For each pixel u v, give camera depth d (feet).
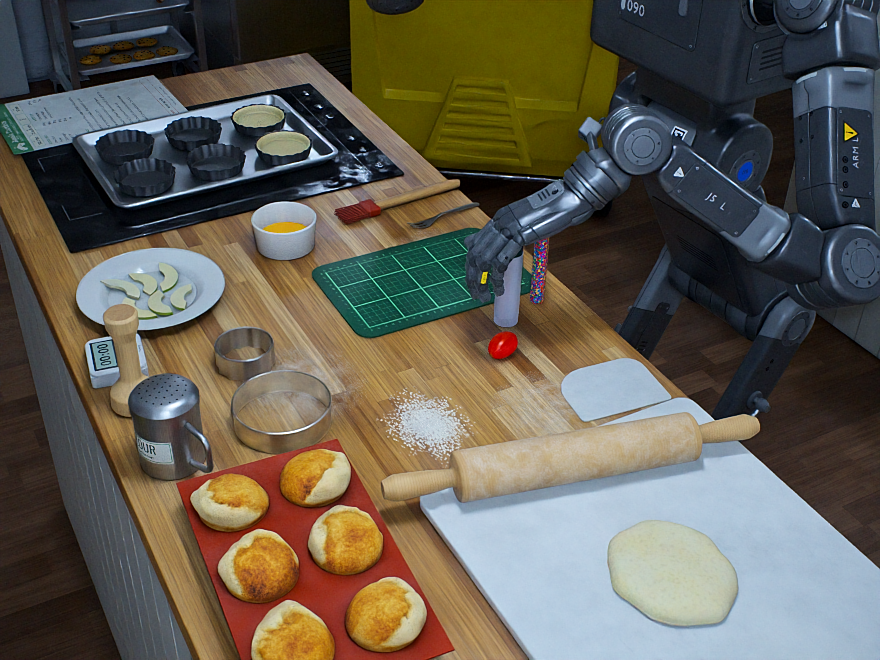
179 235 5.253
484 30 10.305
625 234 11.153
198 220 5.341
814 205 4.400
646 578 3.476
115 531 5.045
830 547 3.688
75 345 4.553
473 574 3.568
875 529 7.961
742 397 6.300
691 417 3.934
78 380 4.374
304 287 4.924
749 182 5.419
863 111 4.375
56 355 5.335
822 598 3.513
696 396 9.123
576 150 10.846
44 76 13.908
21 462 8.340
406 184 5.694
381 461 4.035
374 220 5.400
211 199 5.505
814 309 4.493
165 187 5.512
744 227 4.188
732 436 3.983
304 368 4.462
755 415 6.329
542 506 3.814
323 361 4.501
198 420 3.892
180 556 3.652
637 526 3.669
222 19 12.320
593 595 3.505
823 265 4.251
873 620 3.447
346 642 3.248
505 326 4.709
